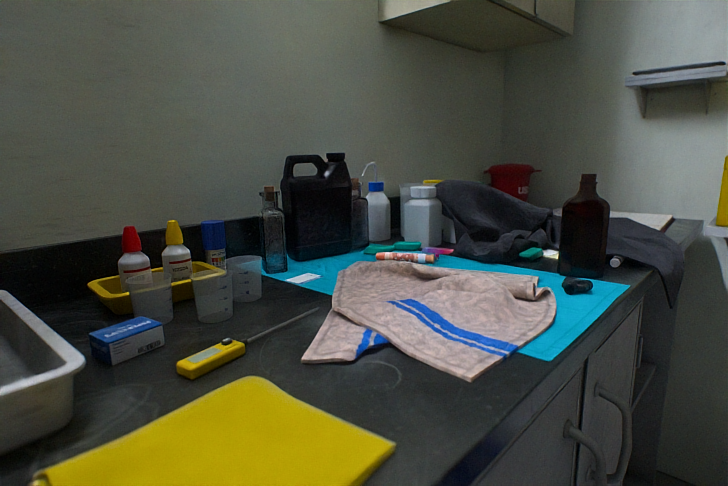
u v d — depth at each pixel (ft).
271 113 2.750
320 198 2.586
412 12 3.118
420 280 2.124
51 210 1.972
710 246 3.874
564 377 1.372
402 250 2.845
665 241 2.780
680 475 4.340
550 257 2.556
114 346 1.359
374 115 3.437
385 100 3.509
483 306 1.638
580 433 1.569
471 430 1.007
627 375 2.332
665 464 4.416
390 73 3.513
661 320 4.032
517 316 1.626
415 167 3.909
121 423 1.066
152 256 2.263
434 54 3.907
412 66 3.703
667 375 4.074
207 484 0.843
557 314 1.690
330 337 1.480
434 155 4.100
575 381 1.621
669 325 3.995
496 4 2.996
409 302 1.659
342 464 0.881
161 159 2.296
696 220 3.724
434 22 3.372
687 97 3.812
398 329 1.464
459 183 2.943
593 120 4.345
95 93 2.041
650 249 2.494
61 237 2.013
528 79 4.708
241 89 2.580
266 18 2.642
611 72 4.171
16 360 1.376
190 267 2.063
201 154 2.451
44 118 1.912
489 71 4.646
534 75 4.659
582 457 1.780
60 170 1.979
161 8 2.204
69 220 2.028
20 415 0.960
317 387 1.209
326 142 3.110
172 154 2.334
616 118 4.206
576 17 4.296
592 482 2.037
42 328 1.247
